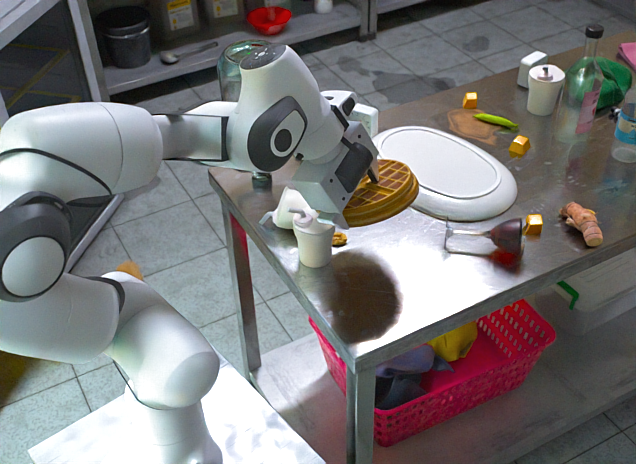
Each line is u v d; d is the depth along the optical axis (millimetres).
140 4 3800
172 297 2480
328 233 1351
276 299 2459
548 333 1866
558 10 3912
